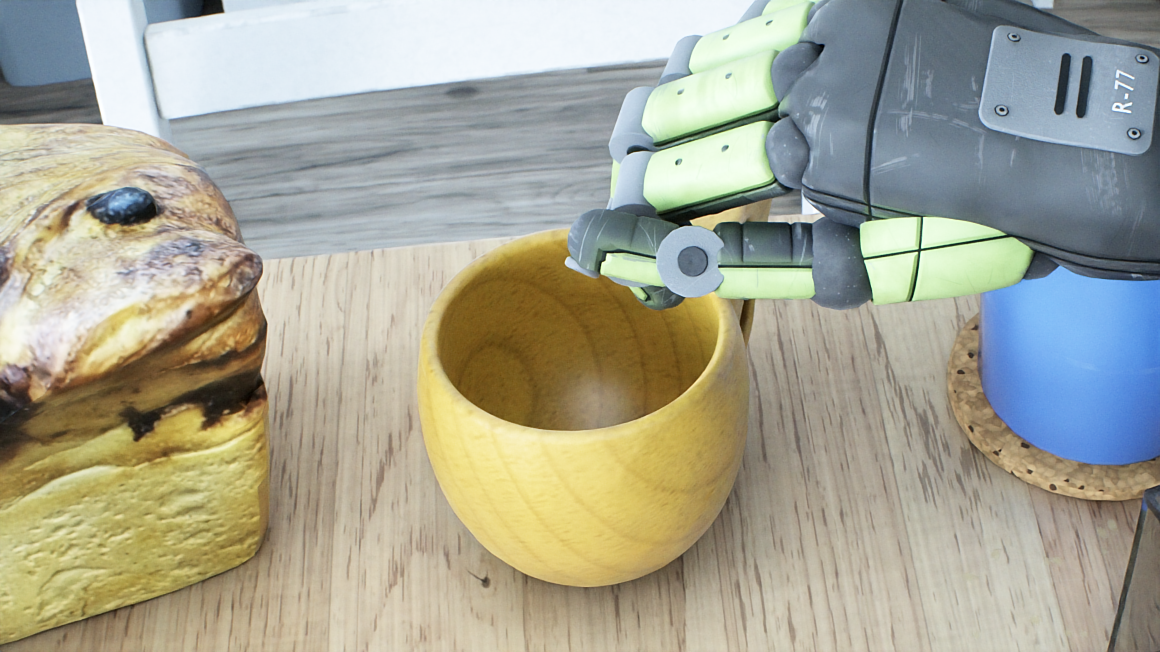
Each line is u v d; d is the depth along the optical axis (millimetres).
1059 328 540
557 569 537
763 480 591
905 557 568
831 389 615
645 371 580
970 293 441
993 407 591
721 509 584
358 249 1799
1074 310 532
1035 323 546
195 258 487
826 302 442
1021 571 563
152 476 531
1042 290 535
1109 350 538
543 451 500
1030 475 581
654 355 577
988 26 436
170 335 482
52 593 551
